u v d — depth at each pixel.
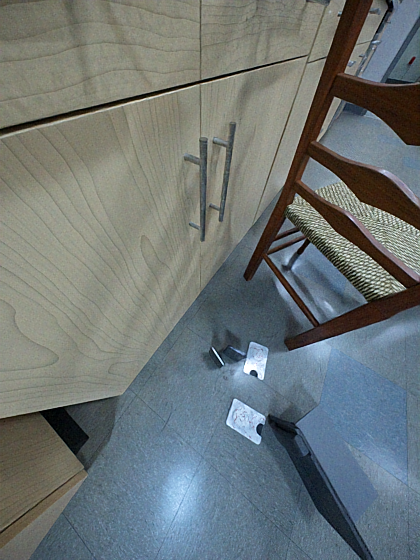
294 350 0.736
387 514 0.502
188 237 0.392
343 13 0.248
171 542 0.453
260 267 0.968
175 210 0.301
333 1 0.428
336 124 2.441
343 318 0.457
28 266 0.155
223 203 0.375
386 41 2.230
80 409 0.588
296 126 0.729
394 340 0.787
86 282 0.216
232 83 0.266
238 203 0.581
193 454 0.545
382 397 0.662
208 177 0.340
